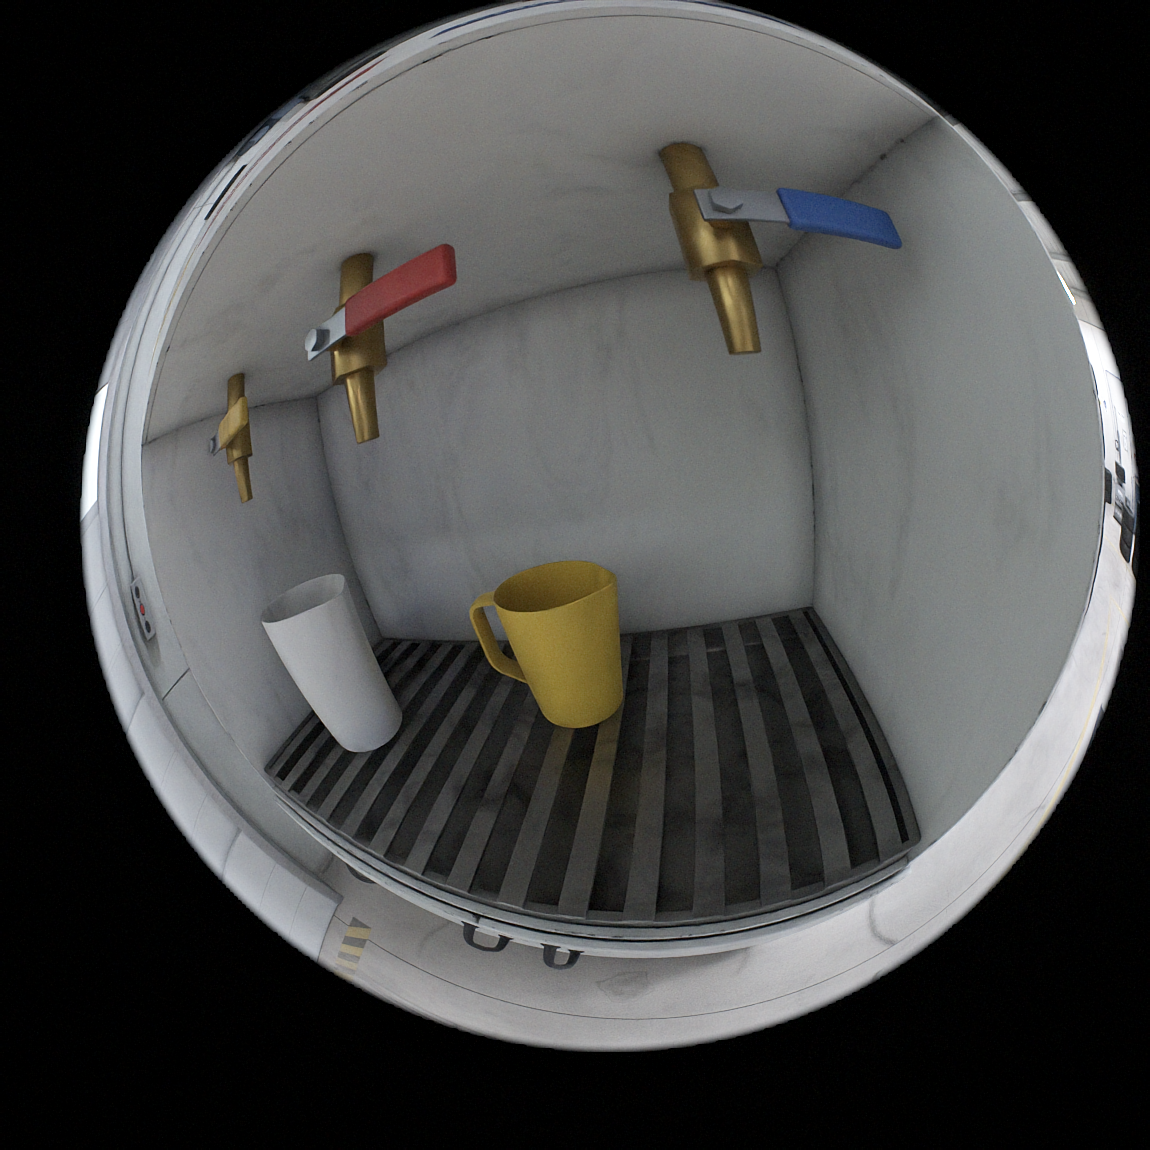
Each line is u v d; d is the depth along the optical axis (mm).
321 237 116
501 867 215
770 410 426
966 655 137
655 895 155
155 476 124
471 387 460
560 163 141
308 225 93
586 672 339
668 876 197
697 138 116
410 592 569
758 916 121
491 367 450
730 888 168
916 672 202
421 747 385
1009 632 93
